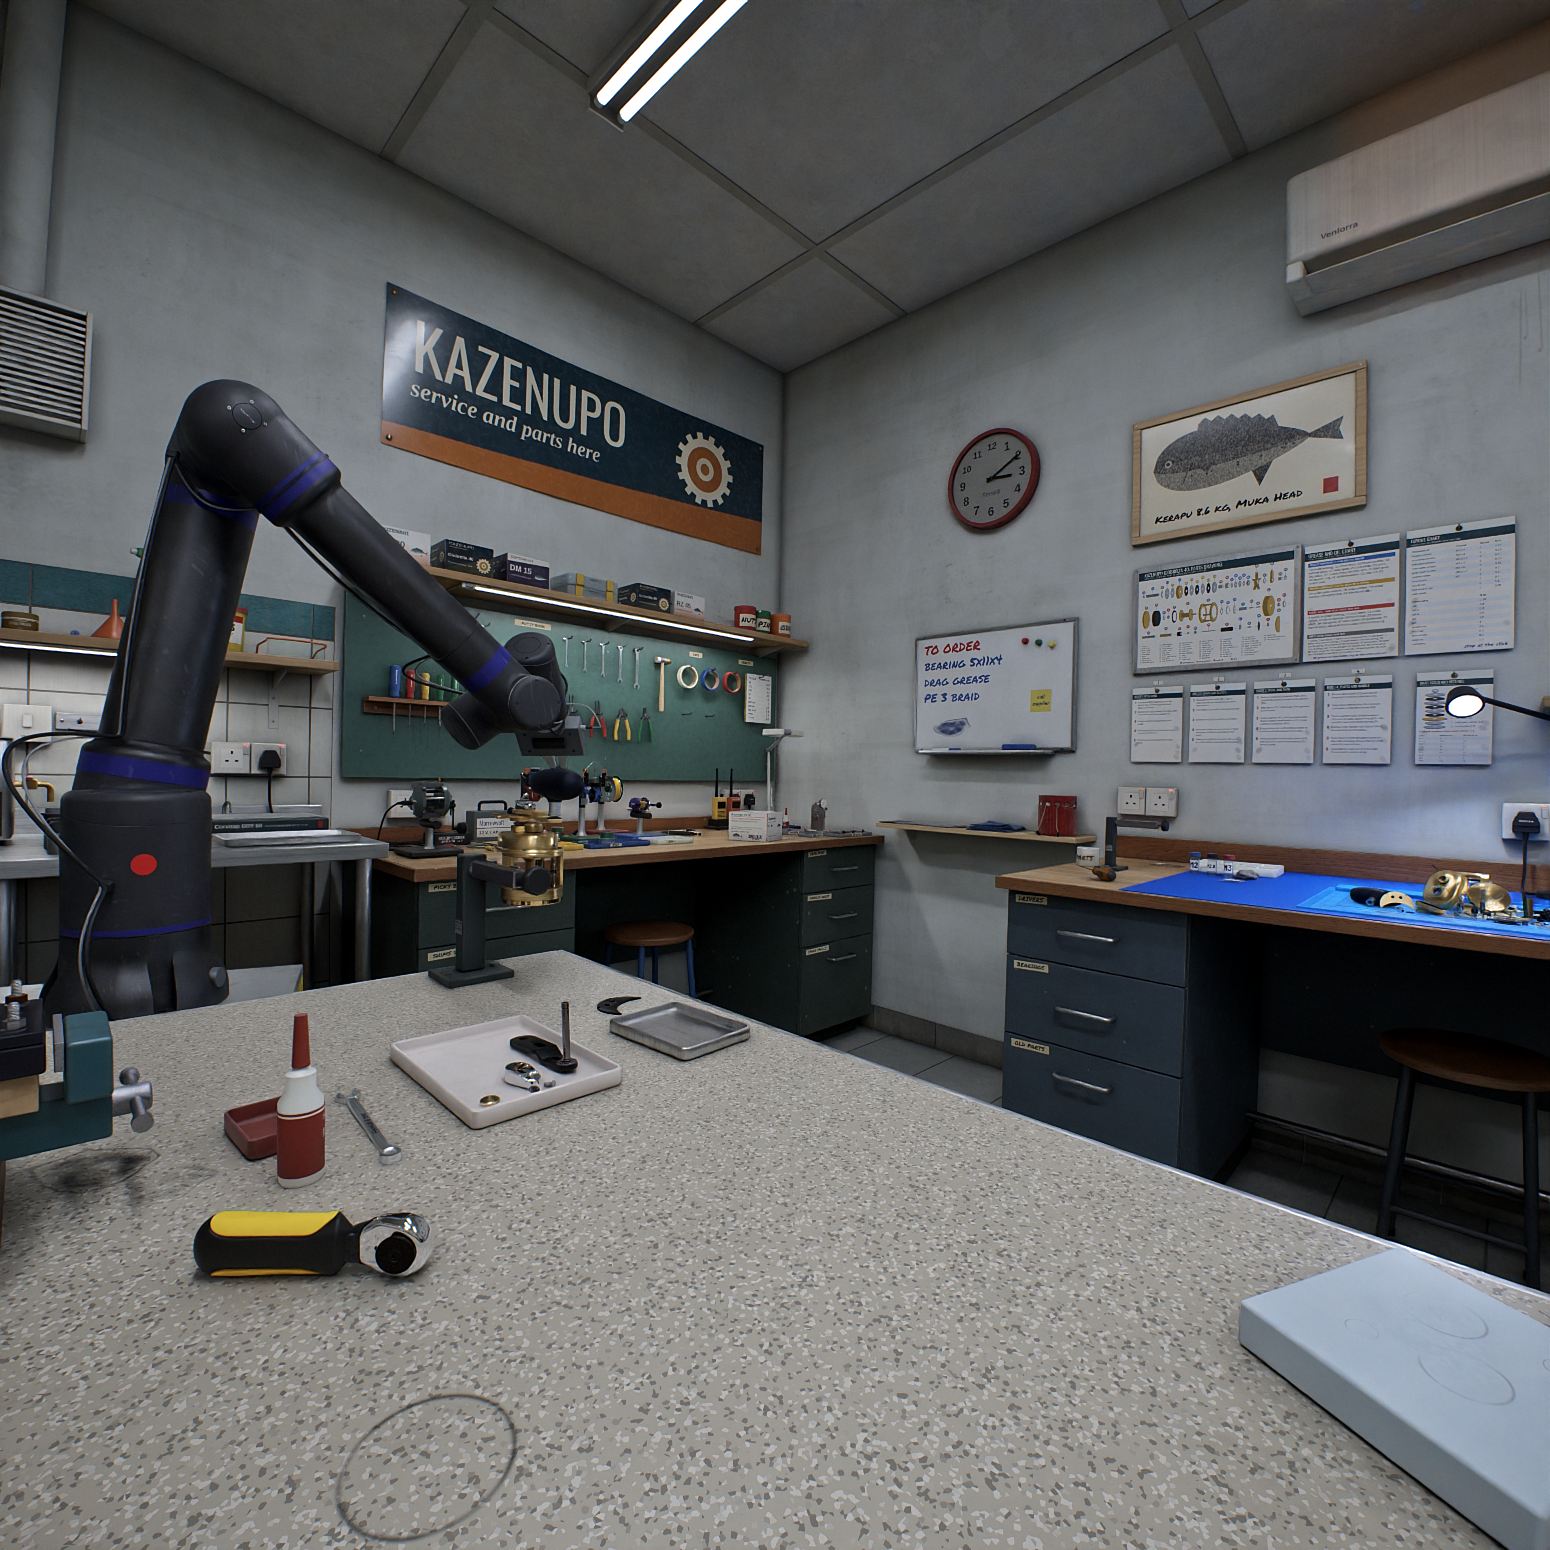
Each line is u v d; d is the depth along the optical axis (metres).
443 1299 0.340
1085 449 2.481
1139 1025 1.654
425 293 2.333
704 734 3.153
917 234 2.536
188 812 0.950
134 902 0.901
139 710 1.046
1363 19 1.714
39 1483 0.238
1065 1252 0.386
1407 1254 0.351
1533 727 1.715
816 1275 0.366
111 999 0.877
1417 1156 1.759
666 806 3.056
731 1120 0.530
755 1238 0.394
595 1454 0.263
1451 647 1.814
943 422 2.870
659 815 3.033
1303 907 1.452
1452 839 1.819
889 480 3.049
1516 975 1.712
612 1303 0.342
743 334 3.165
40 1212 0.388
